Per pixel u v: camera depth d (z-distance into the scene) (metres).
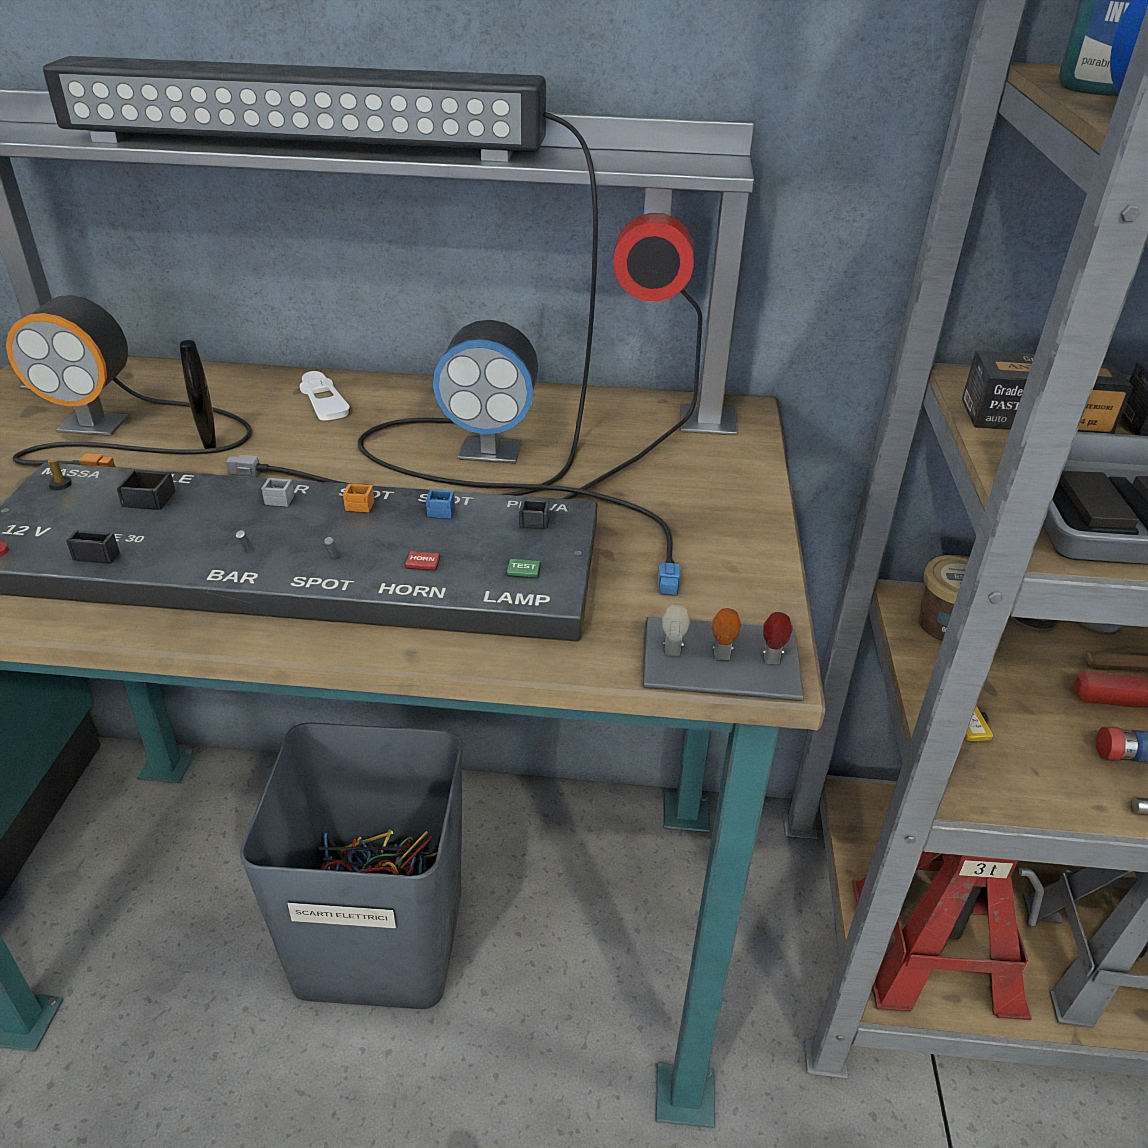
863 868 1.554
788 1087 1.400
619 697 0.883
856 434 1.369
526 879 1.668
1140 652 1.334
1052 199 1.165
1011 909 1.304
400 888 1.279
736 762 0.959
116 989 1.497
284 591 0.935
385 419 1.270
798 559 1.044
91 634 0.926
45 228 1.310
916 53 1.090
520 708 0.959
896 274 1.235
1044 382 0.779
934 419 1.202
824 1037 1.365
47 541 0.992
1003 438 1.096
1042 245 1.197
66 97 1.086
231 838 1.723
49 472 1.096
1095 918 1.490
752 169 1.083
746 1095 1.390
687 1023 1.243
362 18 1.124
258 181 1.245
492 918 1.607
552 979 1.524
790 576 1.020
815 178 1.178
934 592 1.310
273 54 1.156
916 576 1.499
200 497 1.061
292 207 1.260
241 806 1.779
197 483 1.084
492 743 1.807
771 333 1.296
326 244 1.285
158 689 1.753
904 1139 1.347
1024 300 1.238
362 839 1.612
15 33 1.170
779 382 1.335
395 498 1.067
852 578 1.422
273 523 1.025
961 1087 1.405
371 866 1.502
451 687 0.896
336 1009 1.479
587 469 1.181
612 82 1.138
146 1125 1.343
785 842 1.739
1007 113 1.025
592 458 1.202
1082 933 1.359
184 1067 1.406
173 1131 1.337
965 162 1.082
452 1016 1.474
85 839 1.715
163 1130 1.338
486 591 0.941
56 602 0.963
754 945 1.577
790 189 1.188
